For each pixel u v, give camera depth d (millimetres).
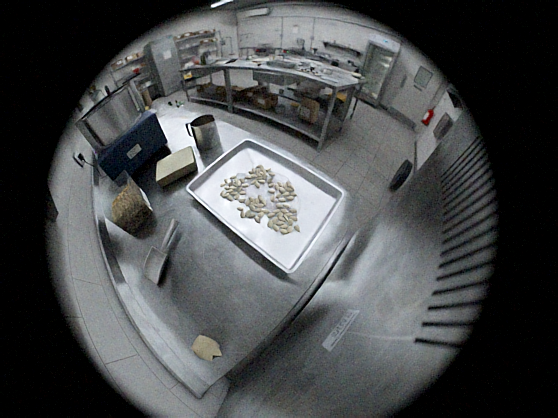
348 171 1691
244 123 2043
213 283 350
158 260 359
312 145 1849
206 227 407
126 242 377
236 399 166
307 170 451
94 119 214
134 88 298
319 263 375
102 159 311
